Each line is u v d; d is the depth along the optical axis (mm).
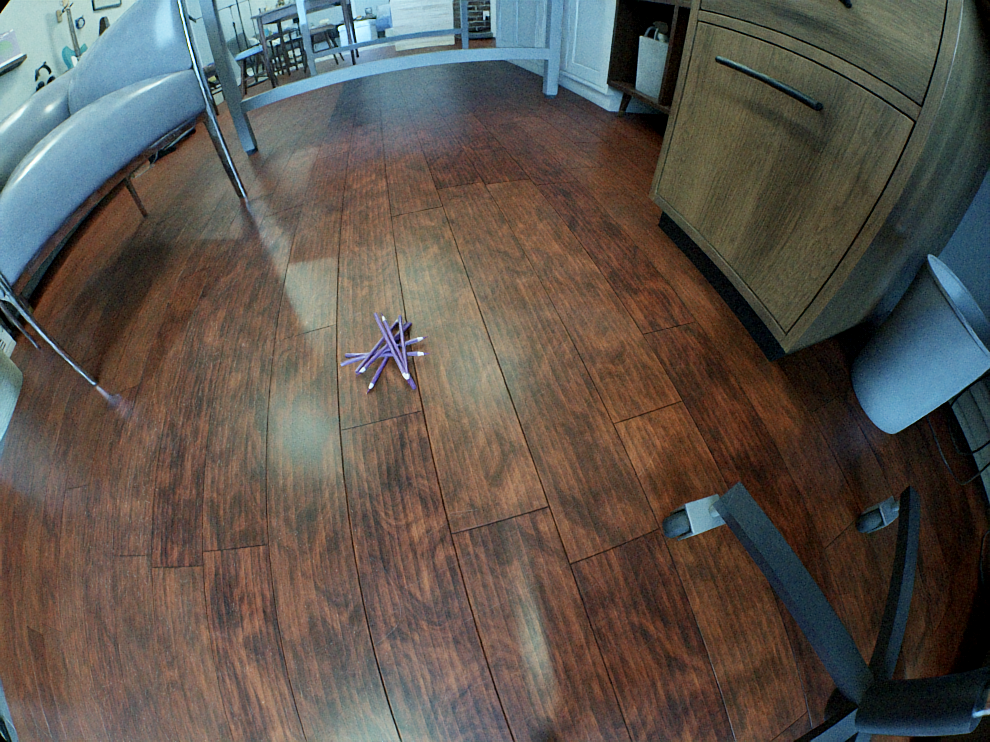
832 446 389
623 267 585
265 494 368
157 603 268
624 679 262
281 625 285
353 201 727
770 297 416
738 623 280
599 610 306
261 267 608
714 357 478
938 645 154
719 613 290
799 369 466
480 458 401
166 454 387
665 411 431
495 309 527
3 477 285
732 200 429
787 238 358
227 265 623
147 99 379
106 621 226
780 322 409
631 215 683
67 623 192
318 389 451
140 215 897
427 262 591
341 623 294
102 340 523
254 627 279
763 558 230
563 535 351
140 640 230
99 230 932
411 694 257
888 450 373
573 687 262
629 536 348
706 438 408
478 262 588
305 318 525
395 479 386
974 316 234
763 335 474
